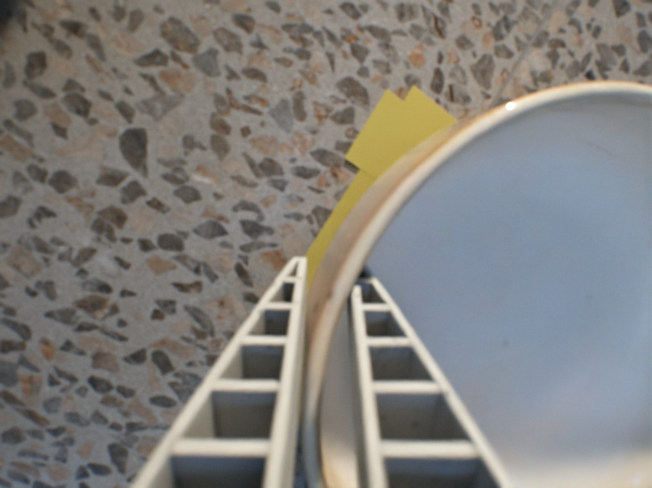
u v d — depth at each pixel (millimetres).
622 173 174
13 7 133
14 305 146
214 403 82
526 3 172
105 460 162
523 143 162
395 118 167
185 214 155
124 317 155
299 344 103
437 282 174
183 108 149
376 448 68
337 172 165
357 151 165
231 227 159
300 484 182
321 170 164
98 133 144
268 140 157
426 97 169
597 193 181
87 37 139
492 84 174
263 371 98
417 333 175
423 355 90
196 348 163
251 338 96
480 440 70
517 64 176
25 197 142
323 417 157
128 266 153
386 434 86
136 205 151
